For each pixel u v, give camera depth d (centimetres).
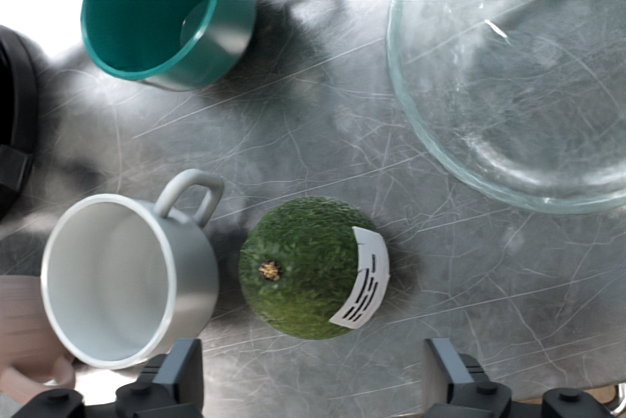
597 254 32.2
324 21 38.1
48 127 45.7
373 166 36.7
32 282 41.1
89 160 44.1
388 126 36.5
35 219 45.8
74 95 44.9
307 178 38.1
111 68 34.4
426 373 19.1
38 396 14.6
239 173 39.8
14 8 47.9
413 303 35.6
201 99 41.0
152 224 32.8
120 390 15.2
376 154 36.7
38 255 45.6
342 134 37.5
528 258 33.5
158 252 41.2
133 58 38.4
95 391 43.3
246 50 37.2
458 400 14.9
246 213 39.5
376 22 36.9
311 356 37.6
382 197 36.5
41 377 40.3
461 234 34.8
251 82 39.7
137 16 39.3
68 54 45.4
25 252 46.1
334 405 37.0
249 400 39.0
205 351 40.2
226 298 39.8
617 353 31.5
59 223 35.1
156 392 15.2
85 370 43.7
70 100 45.1
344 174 37.3
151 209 33.8
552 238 33.0
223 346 39.7
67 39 45.5
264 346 38.7
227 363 39.6
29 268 45.9
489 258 34.2
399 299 35.9
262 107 39.4
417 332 35.5
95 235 38.0
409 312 35.7
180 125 41.5
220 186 36.3
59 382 40.2
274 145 39.0
